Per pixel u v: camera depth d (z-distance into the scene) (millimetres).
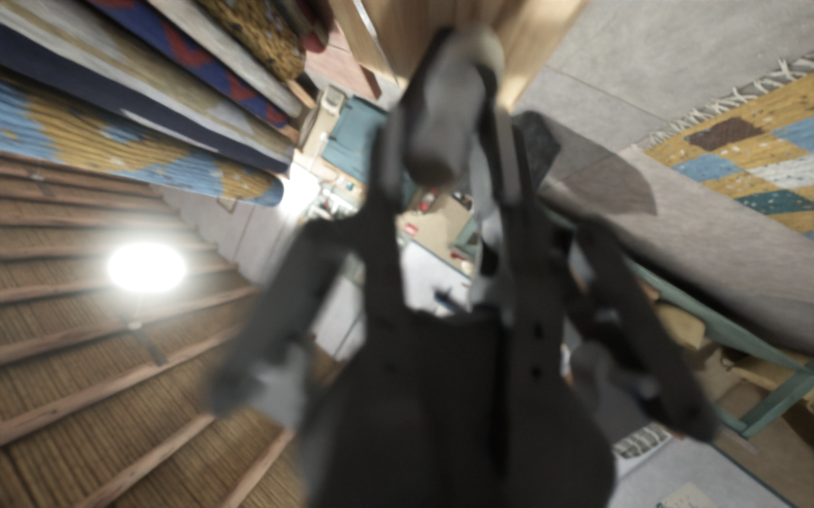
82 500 808
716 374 1497
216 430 1315
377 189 59
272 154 374
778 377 1117
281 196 450
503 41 163
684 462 1471
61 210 1982
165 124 231
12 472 782
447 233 2012
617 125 661
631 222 1078
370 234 51
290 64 319
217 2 219
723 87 423
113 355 1317
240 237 2738
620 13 424
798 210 524
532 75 177
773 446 1178
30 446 858
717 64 400
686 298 1058
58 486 822
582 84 614
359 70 411
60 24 143
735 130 469
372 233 51
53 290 1344
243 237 2746
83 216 2084
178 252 2477
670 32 403
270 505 1156
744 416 1038
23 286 1318
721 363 1484
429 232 2058
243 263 2783
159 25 187
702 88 447
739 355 1449
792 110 381
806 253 615
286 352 52
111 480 879
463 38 66
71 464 887
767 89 384
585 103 663
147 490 956
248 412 1520
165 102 216
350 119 1762
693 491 1351
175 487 1014
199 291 2187
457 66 65
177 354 1467
